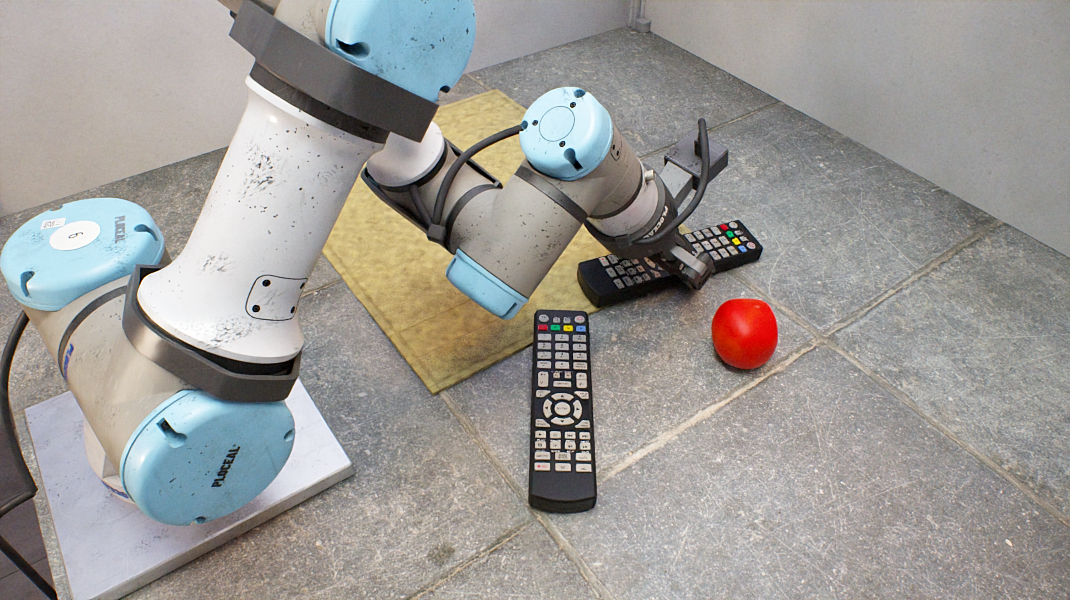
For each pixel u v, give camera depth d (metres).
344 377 0.655
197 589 0.512
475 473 0.586
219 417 0.370
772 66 1.028
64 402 0.608
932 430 0.624
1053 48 0.730
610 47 1.153
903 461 0.601
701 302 0.735
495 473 0.586
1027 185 0.805
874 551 0.543
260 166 0.355
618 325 0.709
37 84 0.761
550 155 0.490
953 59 0.817
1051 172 0.779
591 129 0.483
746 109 1.019
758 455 0.603
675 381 0.659
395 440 0.607
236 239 0.363
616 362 0.675
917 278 0.767
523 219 0.506
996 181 0.832
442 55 0.354
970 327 0.716
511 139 0.942
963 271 0.777
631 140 0.954
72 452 0.572
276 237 0.366
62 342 0.417
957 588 0.522
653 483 0.582
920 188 0.888
